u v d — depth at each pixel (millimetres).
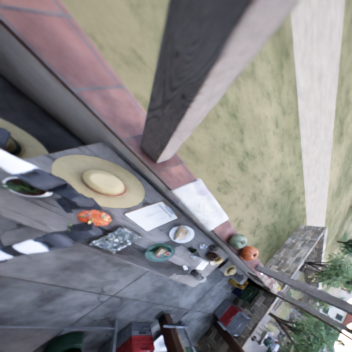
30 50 409
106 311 1557
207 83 265
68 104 608
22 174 387
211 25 194
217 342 2870
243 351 2485
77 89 482
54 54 433
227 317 2853
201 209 986
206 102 333
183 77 274
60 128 972
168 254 1133
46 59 427
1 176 548
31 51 411
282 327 3554
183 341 2677
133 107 591
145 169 778
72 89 475
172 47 242
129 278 1614
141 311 1856
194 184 889
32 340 1088
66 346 1236
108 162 738
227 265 2226
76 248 1224
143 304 1844
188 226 1207
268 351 8592
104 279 1445
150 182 955
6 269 1005
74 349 1375
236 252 1468
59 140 985
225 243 1299
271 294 3300
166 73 286
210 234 1363
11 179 527
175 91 309
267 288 2734
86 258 1292
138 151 649
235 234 1357
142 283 1742
